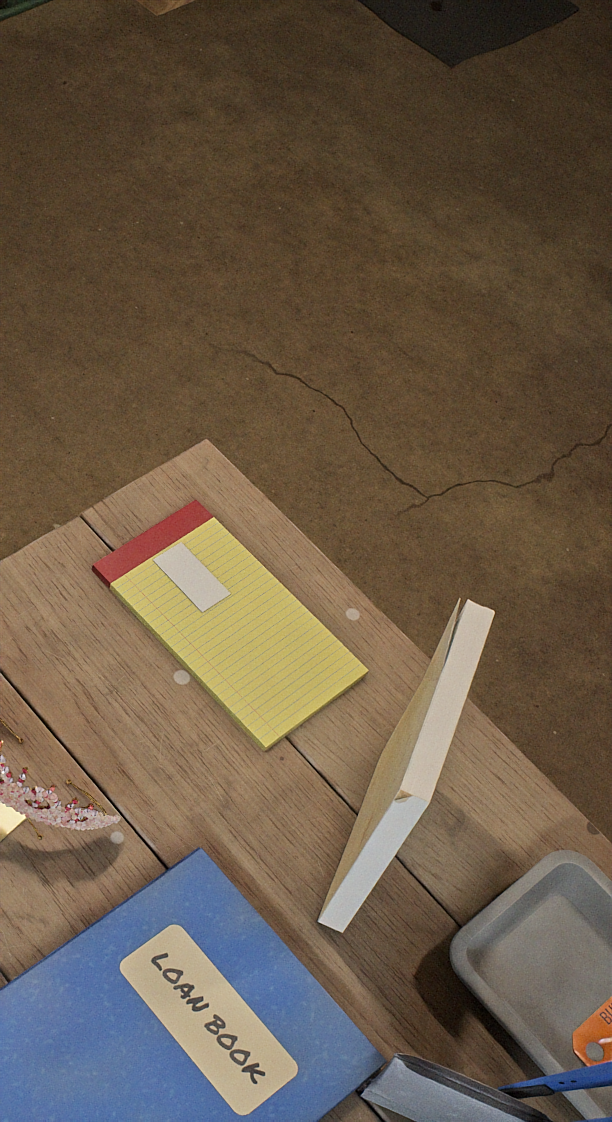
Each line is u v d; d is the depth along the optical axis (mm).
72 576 1178
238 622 1152
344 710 1121
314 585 1185
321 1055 955
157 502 1224
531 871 1025
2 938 1007
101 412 2274
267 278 2458
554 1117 951
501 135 2713
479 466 2254
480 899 1039
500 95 2783
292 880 1041
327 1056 954
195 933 999
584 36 2917
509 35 2885
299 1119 930
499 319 2436
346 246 2514
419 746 868
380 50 2839
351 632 1161
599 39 2915
